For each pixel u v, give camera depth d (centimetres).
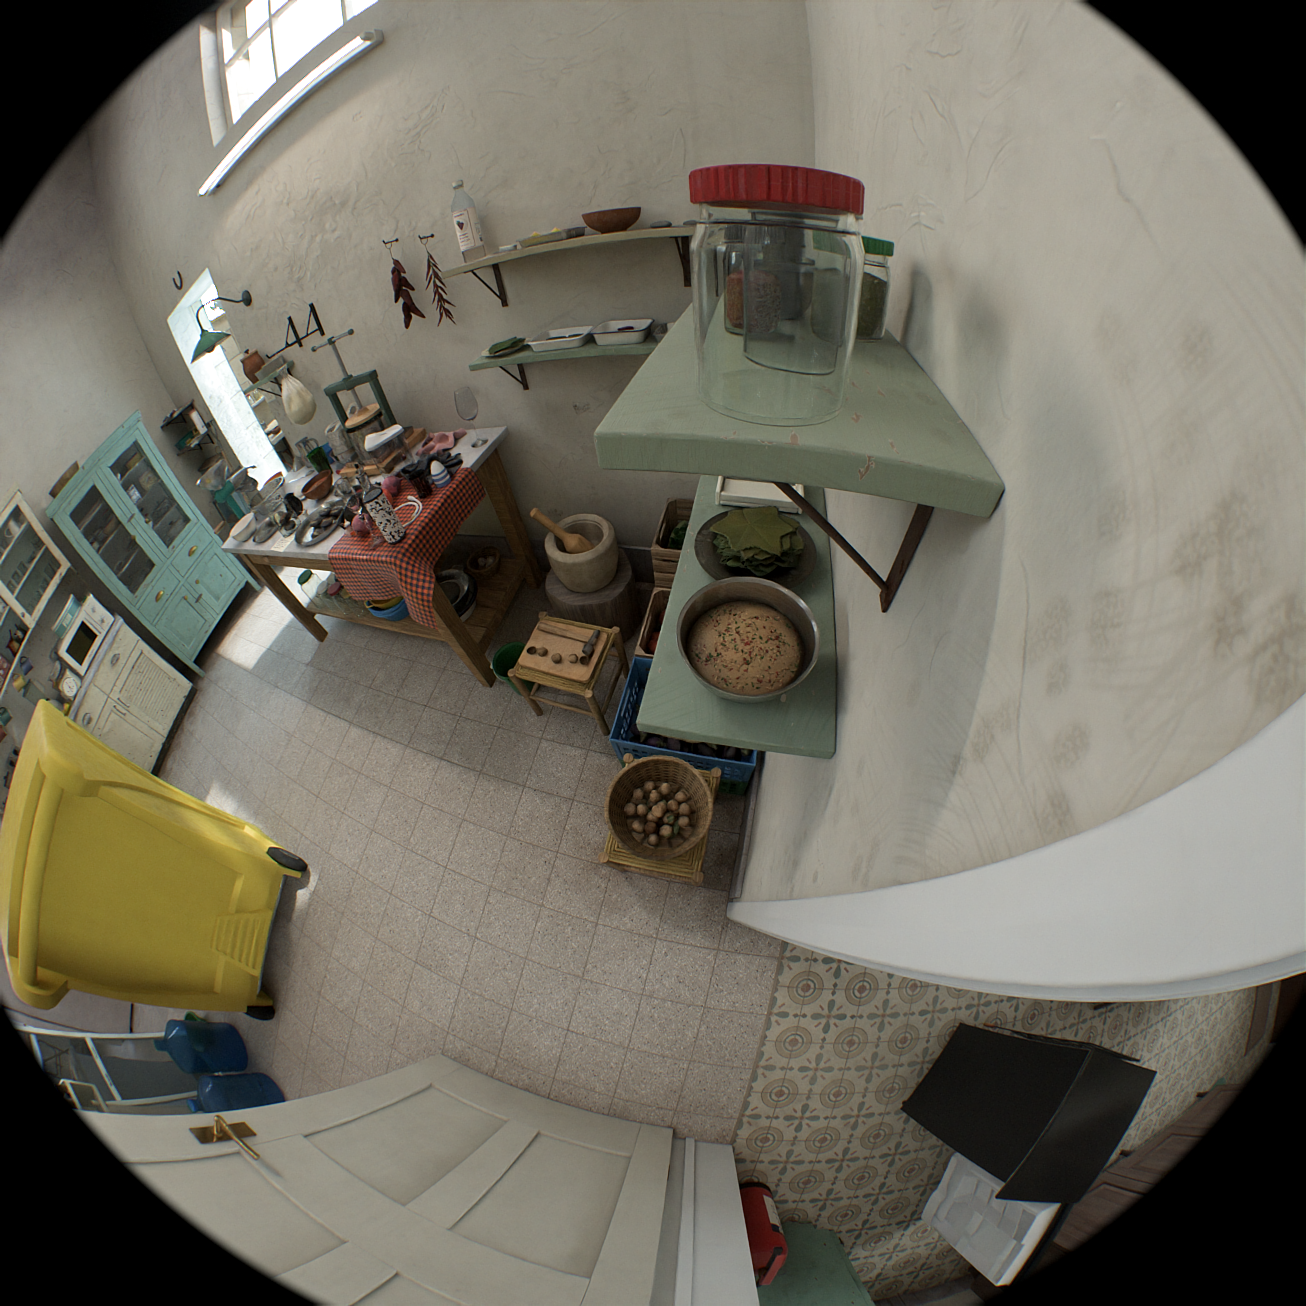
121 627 125.0
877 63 13.0
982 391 17.4
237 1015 74.0
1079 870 6.9
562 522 164.0
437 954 111.5
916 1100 58.7
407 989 101.6
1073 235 6.2
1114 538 8.6
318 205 73.2
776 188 10.2
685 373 24.6
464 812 146.1
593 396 136.8
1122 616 8.2
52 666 79.4
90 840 33.7
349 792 151.3
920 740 23.9
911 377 24.1
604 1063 88.2
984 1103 37.3
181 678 175.6
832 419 19.7
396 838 139.2
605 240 78.6
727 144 62.1
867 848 28.4
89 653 101.9
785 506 68.0
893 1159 46.4
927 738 23.0
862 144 27.0
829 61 25.0
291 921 111.8
